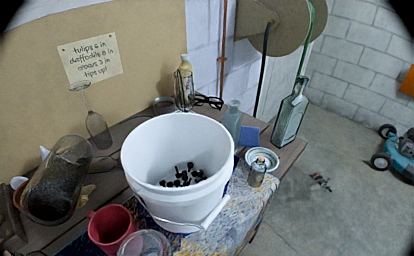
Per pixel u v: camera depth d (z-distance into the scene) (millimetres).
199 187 314
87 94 594
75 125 609
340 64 1994
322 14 934
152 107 808
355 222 1312
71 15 457
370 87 1900
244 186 529
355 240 1218
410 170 1464
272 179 541
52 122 549
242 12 919
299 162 1735
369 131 2062
